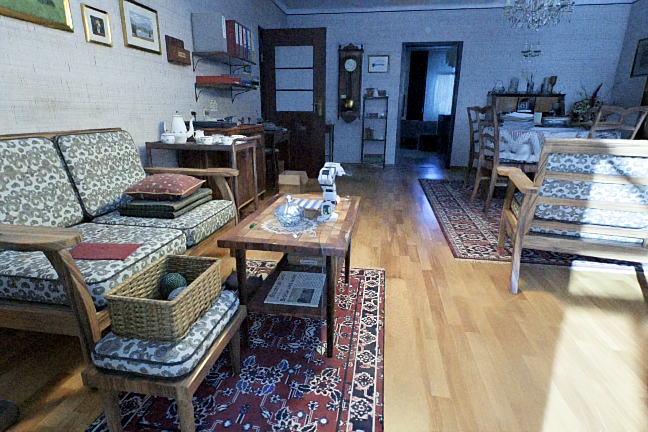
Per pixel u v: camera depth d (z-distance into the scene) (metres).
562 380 1.347
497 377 1.359
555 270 2.284
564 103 5.418
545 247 2.020
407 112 10.179
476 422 1.161
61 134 1.878
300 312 1.428
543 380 1.346
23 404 1.214
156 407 1.199
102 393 1.016
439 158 7.661
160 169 2.323
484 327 1.673
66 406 1.207
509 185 2.468
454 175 5.642
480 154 3.748
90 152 1.915
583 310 1.825
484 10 5.547
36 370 1.371
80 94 2.071
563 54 5.530
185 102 3.158
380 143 6.359
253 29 4.630
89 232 1.663
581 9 5.337
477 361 1.445
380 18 5.818
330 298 1.367
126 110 2.446
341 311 1.783
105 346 0.991
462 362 1.438
